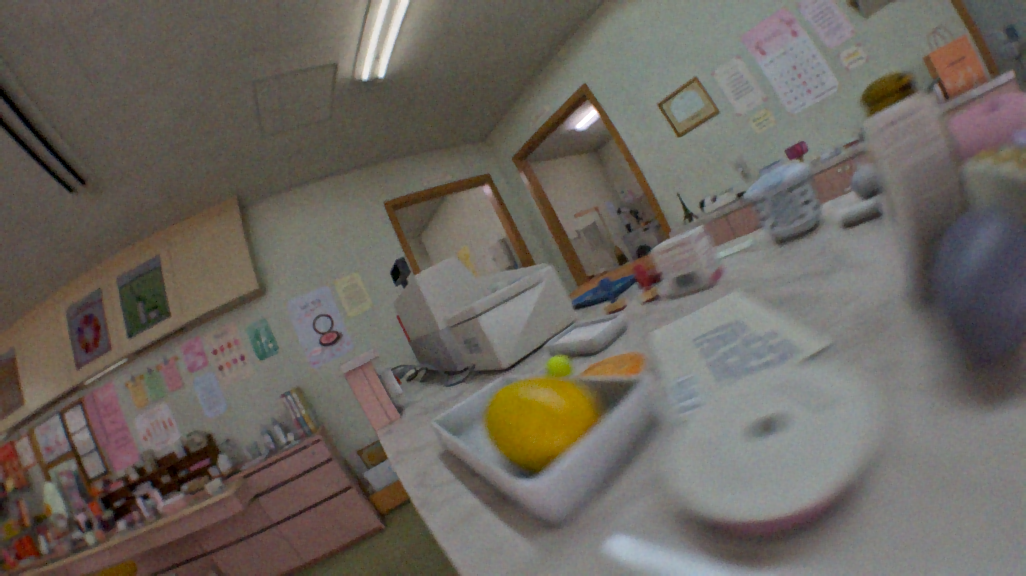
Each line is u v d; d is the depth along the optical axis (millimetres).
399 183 2564
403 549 1244
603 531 112
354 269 2207
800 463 65
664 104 1671
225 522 968
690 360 225
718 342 223
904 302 93
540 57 2097
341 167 2258
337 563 1176
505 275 772
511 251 3515
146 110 630
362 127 1943
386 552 1239
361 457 1798
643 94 1746
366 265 2263
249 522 1059
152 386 1129
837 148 827
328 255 2126
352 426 1897
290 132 1531
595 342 369
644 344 319
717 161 1571
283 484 1303
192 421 1262
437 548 1198
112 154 601
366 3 1002
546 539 122
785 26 885
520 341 520
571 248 2912
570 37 1917
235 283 1553
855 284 149
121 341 951
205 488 890
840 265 186
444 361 700
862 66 664
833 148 869
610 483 145
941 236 61
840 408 70
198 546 781
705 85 1416
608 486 143
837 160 785
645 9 1424
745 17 1025
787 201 307
